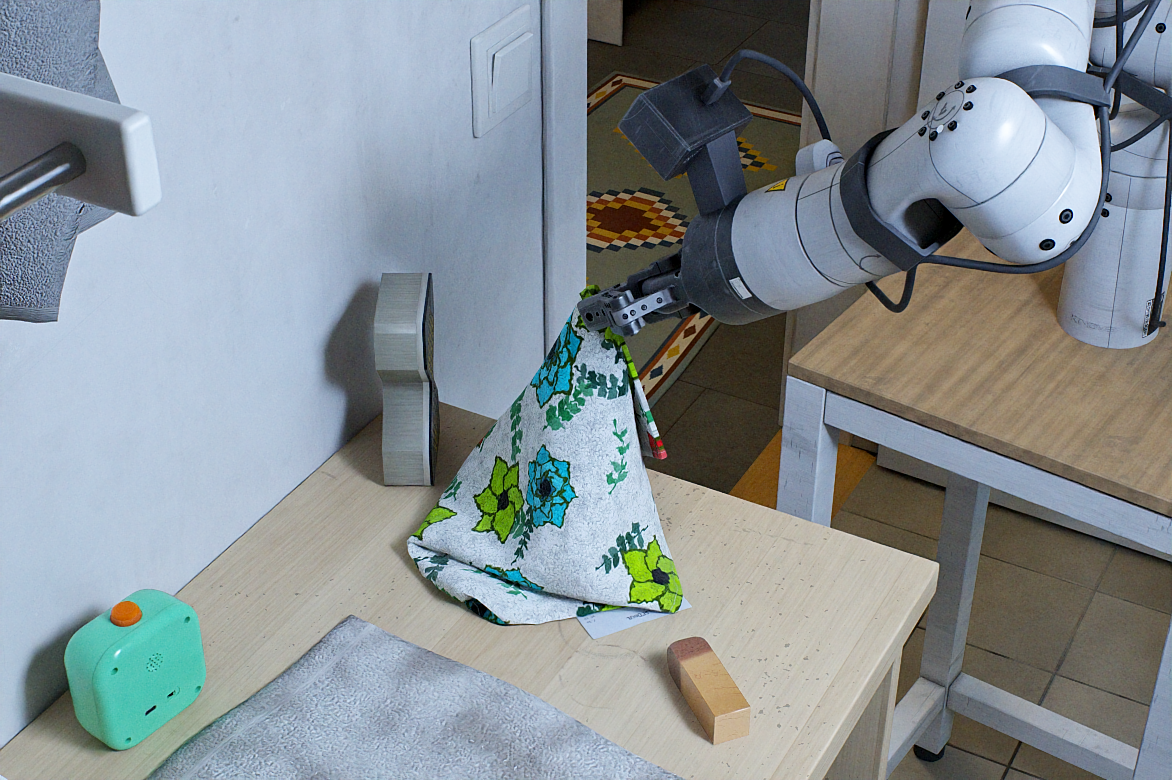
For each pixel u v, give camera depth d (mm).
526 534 1265
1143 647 2550
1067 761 2225
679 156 1071
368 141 1353
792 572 1310
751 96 4034
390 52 1346
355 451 1431
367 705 1191
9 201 461
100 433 1169
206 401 1262
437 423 1428
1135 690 2479
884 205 979
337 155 1322
